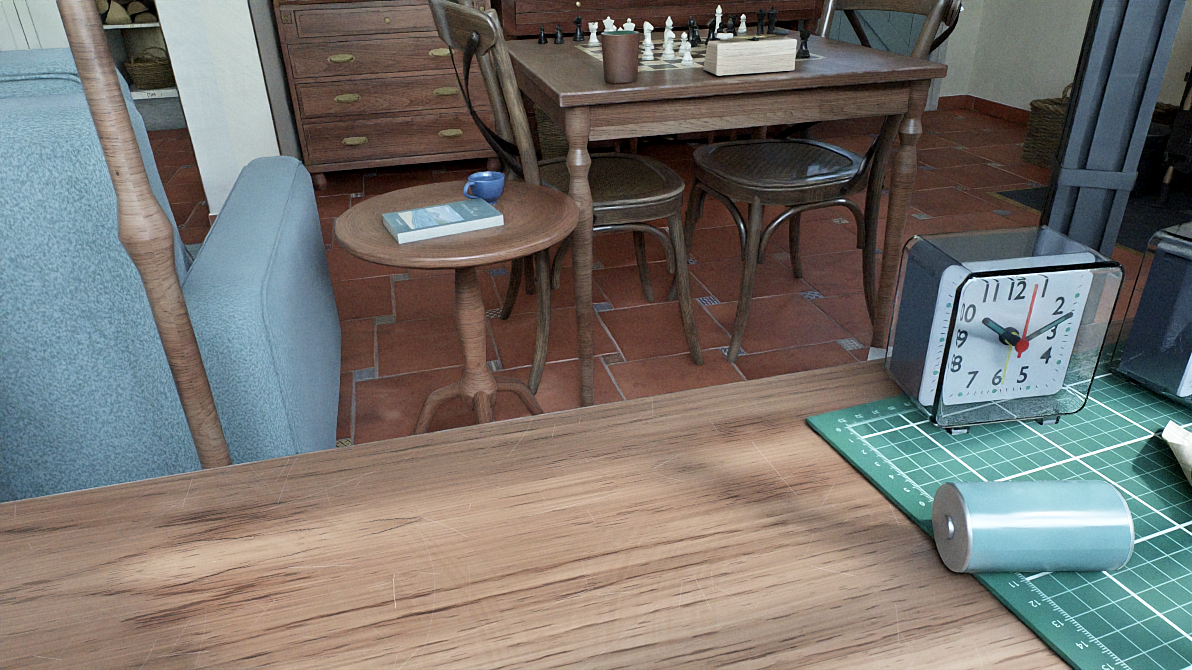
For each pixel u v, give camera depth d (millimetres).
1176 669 259
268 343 1057
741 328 2002
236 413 1075
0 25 4228
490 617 290
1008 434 379
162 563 319
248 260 1114
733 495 349
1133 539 280
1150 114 698
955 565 292
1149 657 264
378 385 1972
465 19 1511
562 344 2144
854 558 313
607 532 329
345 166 3439
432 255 1223
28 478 1044
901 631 280
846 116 1640
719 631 282
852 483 354
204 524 340
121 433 1048
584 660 272
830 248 2731
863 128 4305
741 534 326
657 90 1480
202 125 2829
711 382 1946
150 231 784
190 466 1099
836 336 2148
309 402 1200
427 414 1617
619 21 3375
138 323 993
